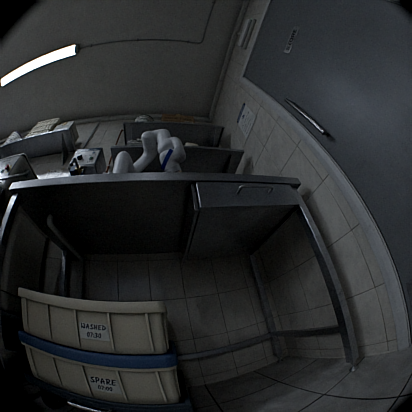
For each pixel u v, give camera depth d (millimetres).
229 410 306
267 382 488
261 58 997
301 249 819
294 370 523
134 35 1105
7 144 786
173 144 802
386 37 165
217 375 647
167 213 710
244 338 826
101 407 140
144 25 1037
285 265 937
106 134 1622
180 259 1055
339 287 483
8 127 1039
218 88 1837
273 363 714
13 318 227
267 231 835
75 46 846
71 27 626
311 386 320
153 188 574
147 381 277
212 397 433
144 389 255
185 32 1243
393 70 229
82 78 1273
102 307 369
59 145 1218
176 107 2058
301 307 769
